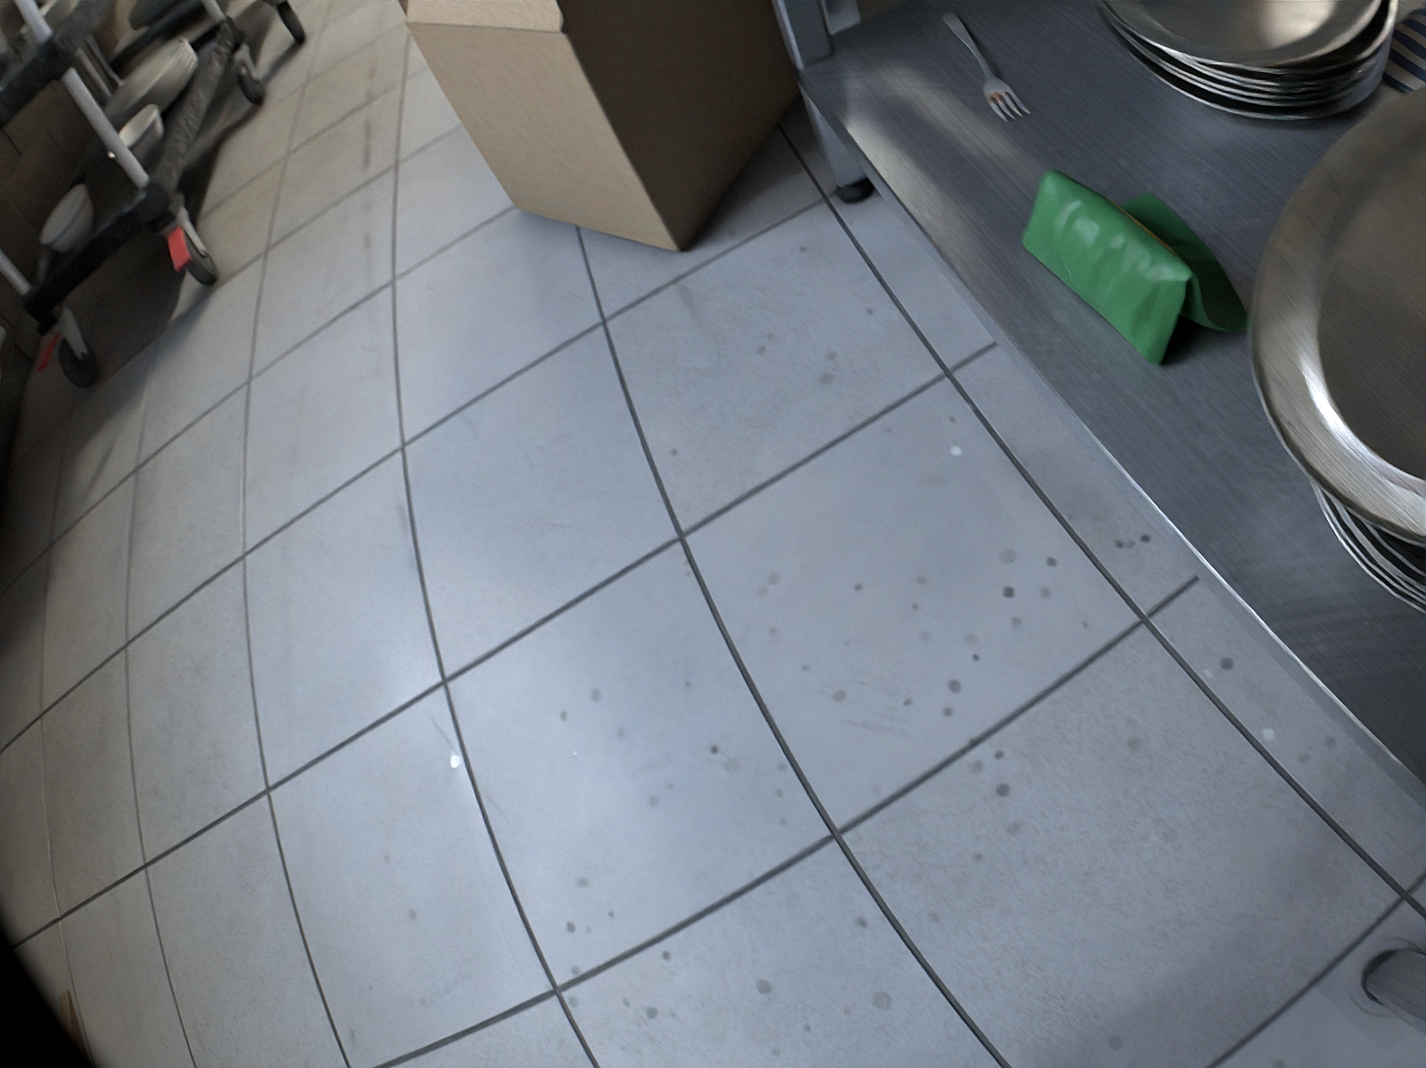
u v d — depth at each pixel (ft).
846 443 2.326
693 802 1.572
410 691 1.575
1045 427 2.399
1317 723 1.836
